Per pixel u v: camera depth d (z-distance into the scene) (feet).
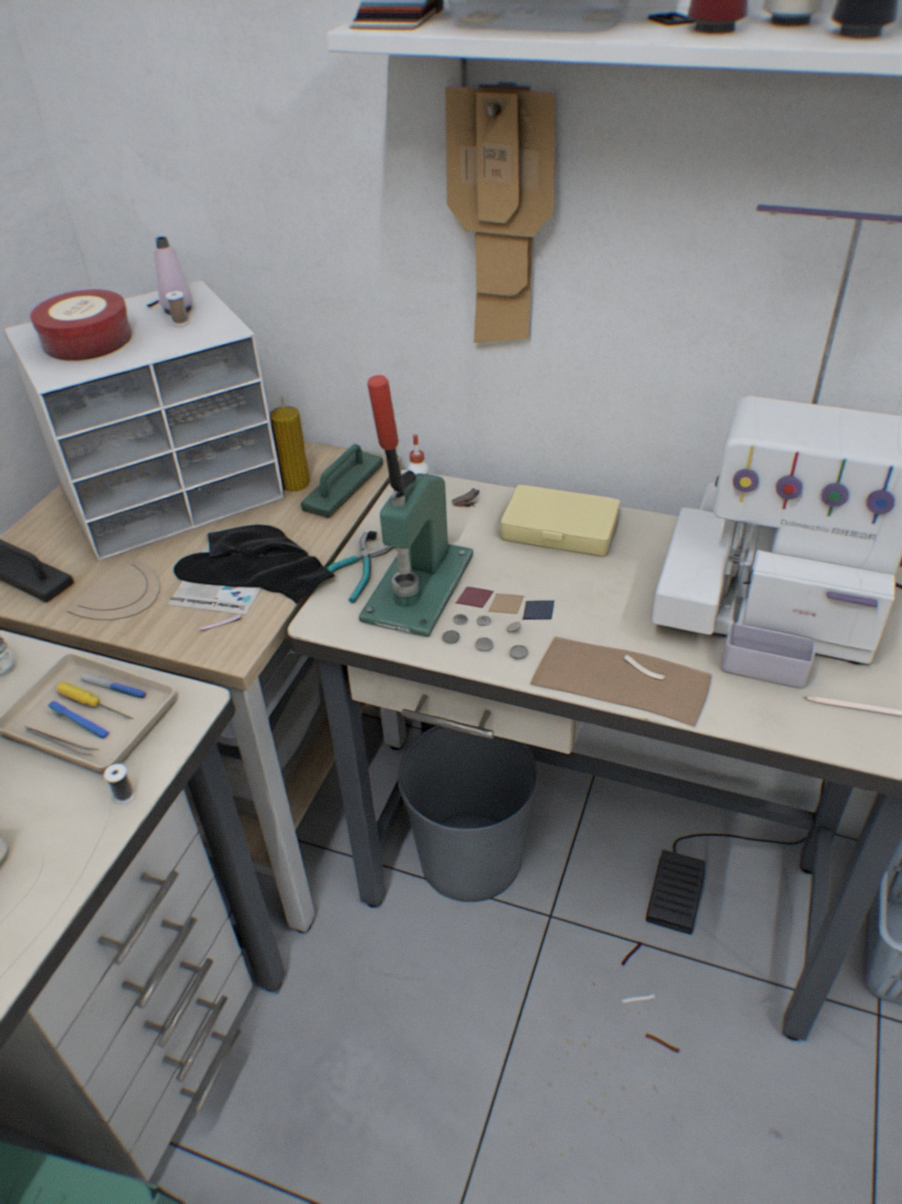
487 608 4.581
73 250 5.487
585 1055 5.426
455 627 4.488
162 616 4.626
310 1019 5.643
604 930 5.999
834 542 4.015
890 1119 5.114
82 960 3.888
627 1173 4.967
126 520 5.139
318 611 4.610
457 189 4.410
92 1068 4.127
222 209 5.041
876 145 3.829
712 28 3.376
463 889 6.056
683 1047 5.439
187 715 4.132
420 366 5.237
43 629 4.620
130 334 4.694
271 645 4.490
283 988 5.793
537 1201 4.886
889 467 3.717
